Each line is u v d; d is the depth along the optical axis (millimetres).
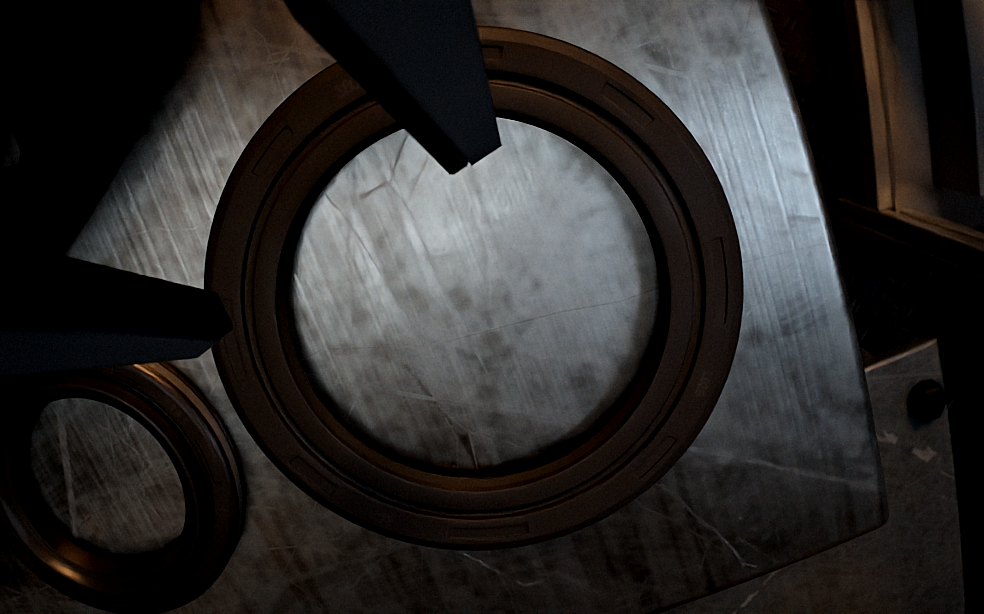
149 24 108
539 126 123
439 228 132
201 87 126
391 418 141
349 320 136
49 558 141
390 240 133
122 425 142
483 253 133
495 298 135
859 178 969
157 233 132
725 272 127
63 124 99
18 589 152
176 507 146
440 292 135
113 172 129
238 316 129
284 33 124
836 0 910
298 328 137
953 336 1024
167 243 133
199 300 70
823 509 146
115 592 142
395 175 130
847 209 924
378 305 136
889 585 301
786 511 146
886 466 286
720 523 146
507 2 123
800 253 133
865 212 873
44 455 144
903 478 288
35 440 143
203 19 123
